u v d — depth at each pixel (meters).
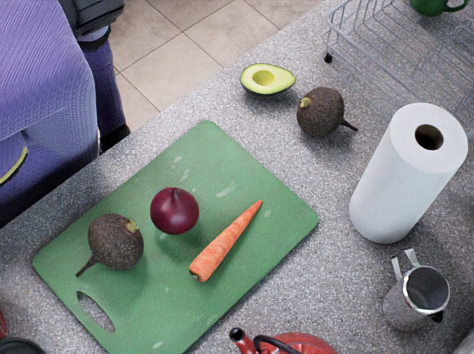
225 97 1.082
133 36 2.301
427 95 1.129
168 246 0.927
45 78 0.811
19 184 1.007
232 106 1.074
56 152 1.009
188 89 2.203
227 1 2.432
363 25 1.200
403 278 0.847
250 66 1.074
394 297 0.866
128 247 0.847
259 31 2.368
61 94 0.836
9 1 0.819
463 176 1.050
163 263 0.913
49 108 0.838
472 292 0.945
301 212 0.975
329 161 1.038
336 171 1.030
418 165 0.777
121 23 2.328
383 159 0.826
